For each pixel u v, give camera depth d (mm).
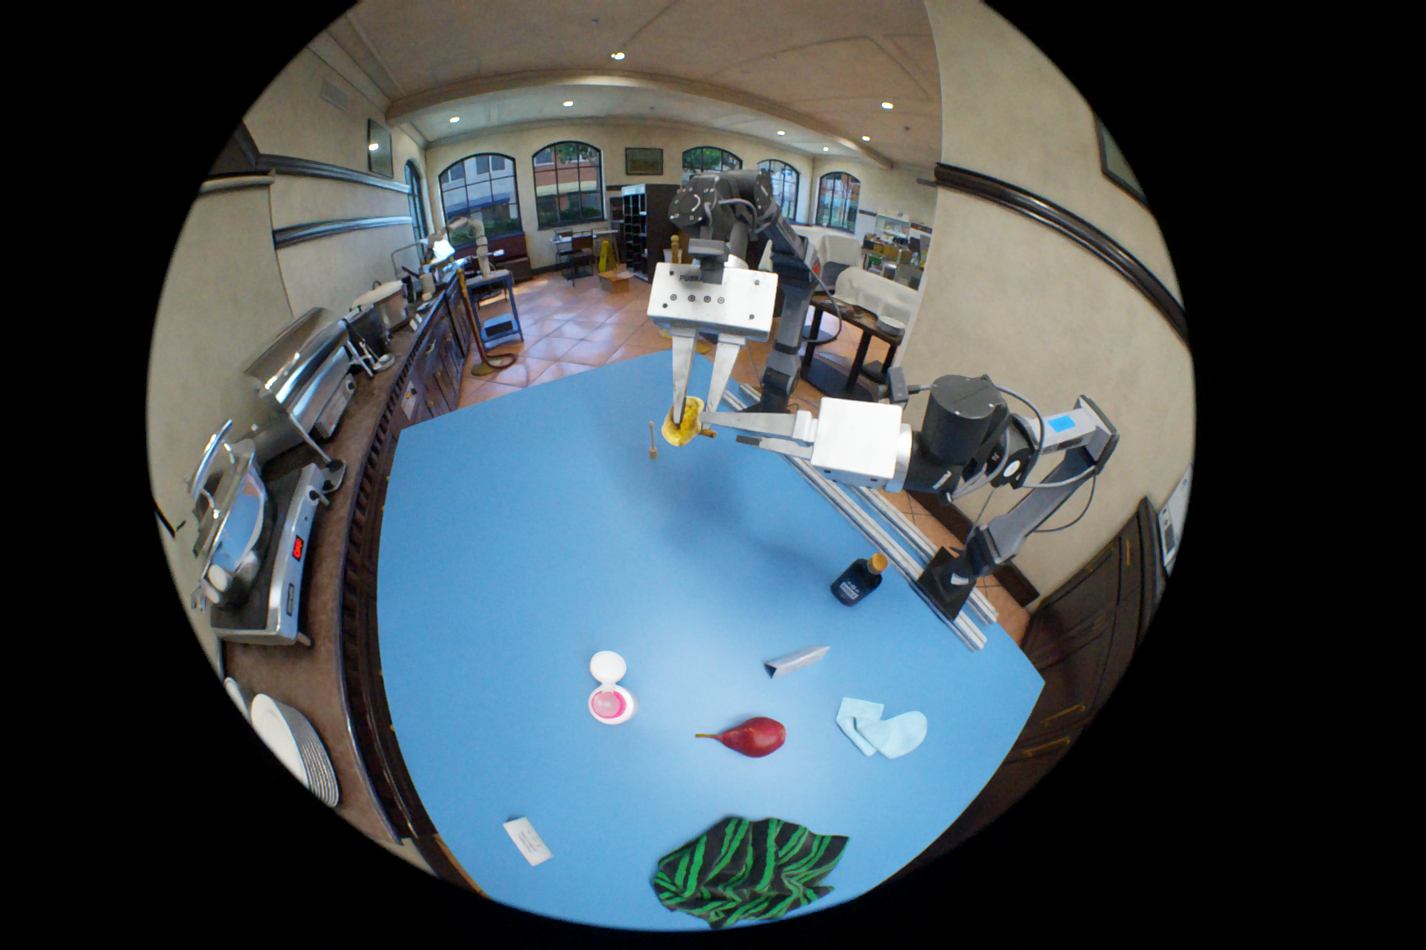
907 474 226
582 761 252
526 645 400
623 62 1967
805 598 471
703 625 446
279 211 428
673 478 705
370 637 366
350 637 304
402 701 250
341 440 654
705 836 137
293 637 152
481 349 2429
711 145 5442
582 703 333
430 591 445
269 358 370
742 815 172
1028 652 438
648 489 680
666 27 1257
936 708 240
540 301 4091
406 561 484
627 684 365
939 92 1114
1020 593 753
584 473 714
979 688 228
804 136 4747
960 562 370
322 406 613
